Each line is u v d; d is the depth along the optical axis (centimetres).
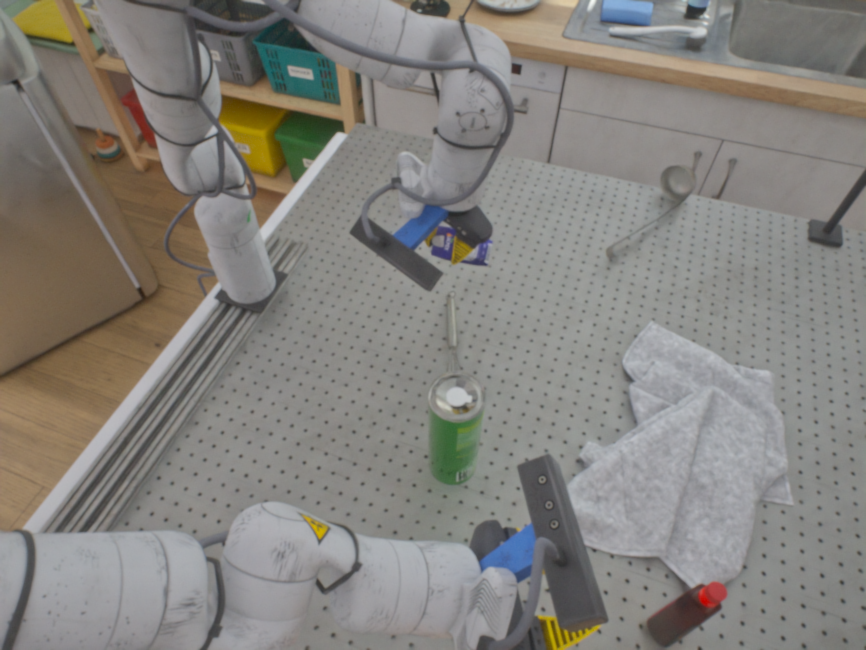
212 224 93.2
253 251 100.4
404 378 101.0
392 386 100.6
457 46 57.8
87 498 88.1
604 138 170.7
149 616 32.7
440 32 56.0
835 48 170.0
